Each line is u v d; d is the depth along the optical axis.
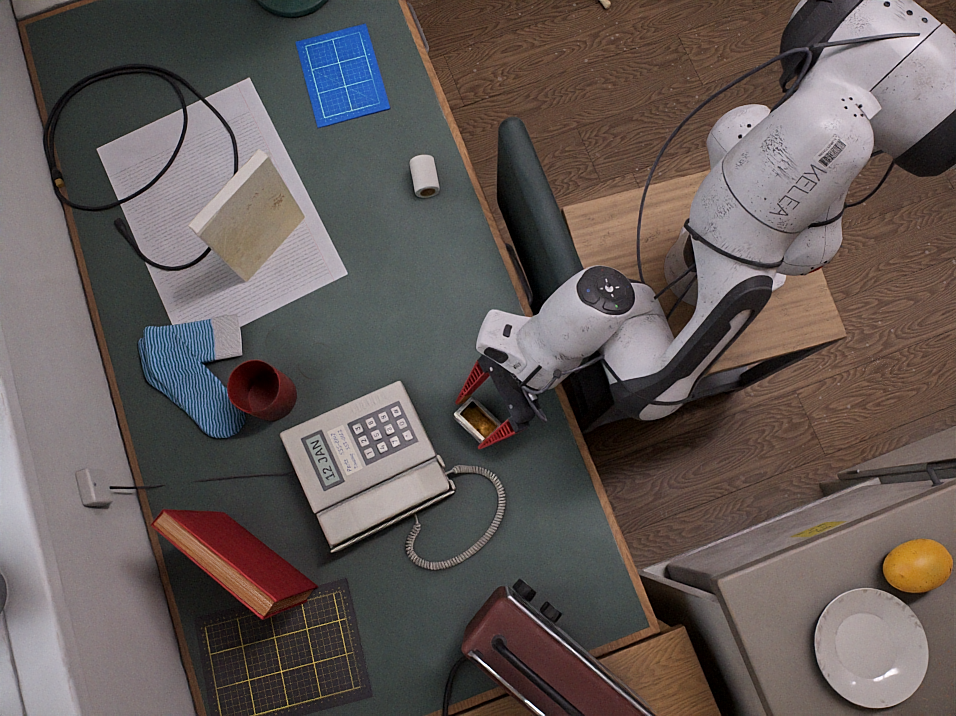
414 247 1.192
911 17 0.619
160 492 1.113
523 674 0.858
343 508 1.027
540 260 1.118
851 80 0.639
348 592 1.075
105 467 1.059
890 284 1.935
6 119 1.141
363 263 1.188
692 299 1.289
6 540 0.748
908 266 1.945
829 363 1.891
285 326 1.167
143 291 1.184
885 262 1.948
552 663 0.896
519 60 2.098
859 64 0.632
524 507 1.099
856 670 0.888
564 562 1.081
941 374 1.880
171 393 1.131
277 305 1.174
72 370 1.065
